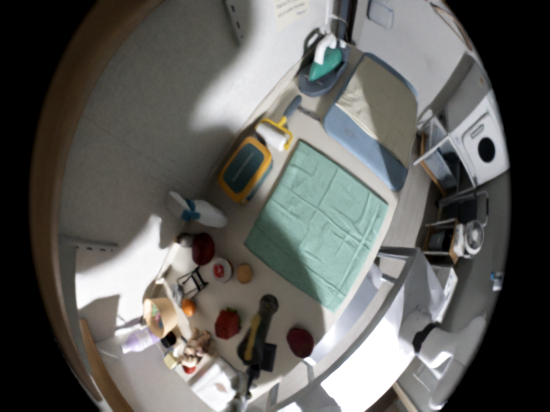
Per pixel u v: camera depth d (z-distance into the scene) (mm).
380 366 297
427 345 154
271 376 338
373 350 326
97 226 164
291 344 306
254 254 415
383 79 412
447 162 781
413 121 363
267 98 462
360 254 363
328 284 367
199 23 159
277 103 497
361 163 410
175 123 259
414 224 1022
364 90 417
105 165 151
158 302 381
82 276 124
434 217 961
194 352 304
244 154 415
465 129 309
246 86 370
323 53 368
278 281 397
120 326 282
